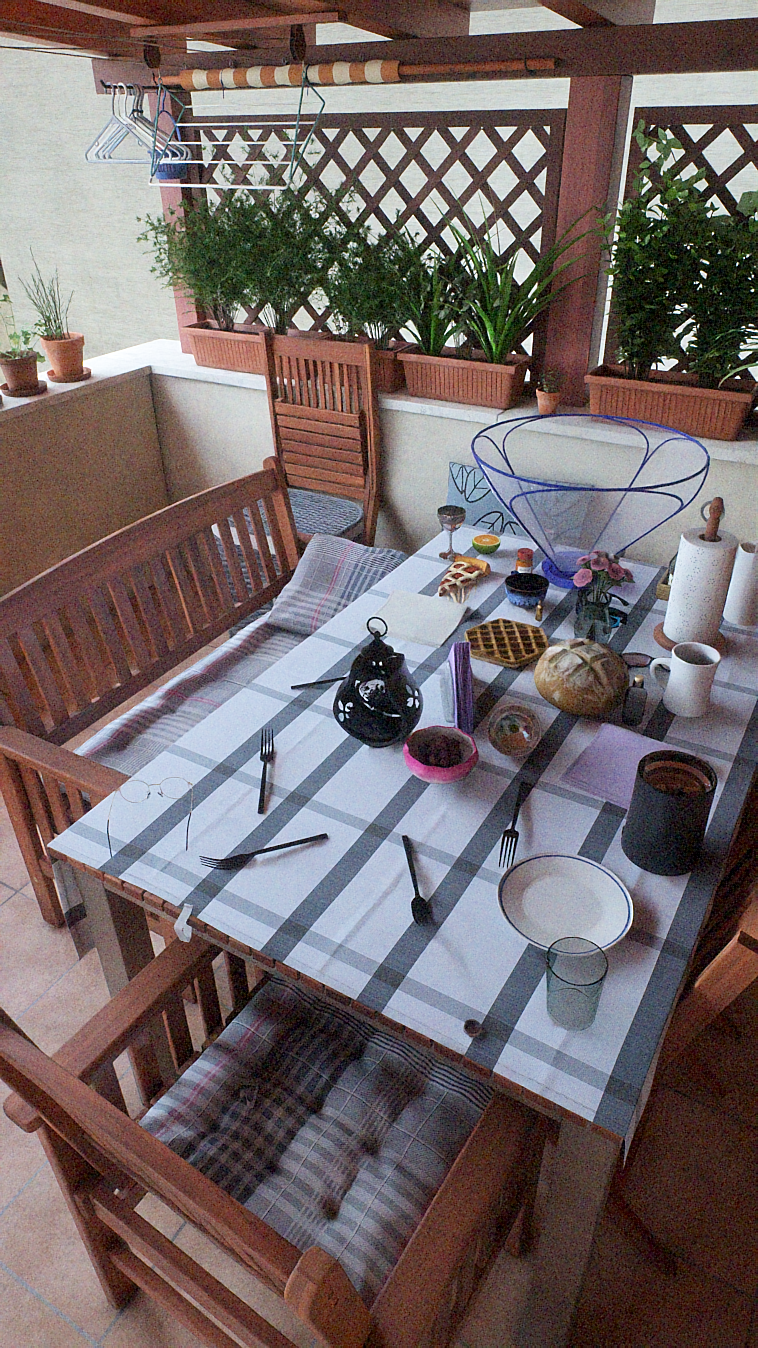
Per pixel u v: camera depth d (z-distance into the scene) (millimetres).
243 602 2562
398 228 2849
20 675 1956
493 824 1415
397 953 1200
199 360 3444
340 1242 1154
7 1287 1551
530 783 1501
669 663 1650
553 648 1695
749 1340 1468
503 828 1407
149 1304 1526
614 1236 1607
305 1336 1482
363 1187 1209
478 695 1731
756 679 1764
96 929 1516
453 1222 1042
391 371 3028
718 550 1721
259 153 3109
